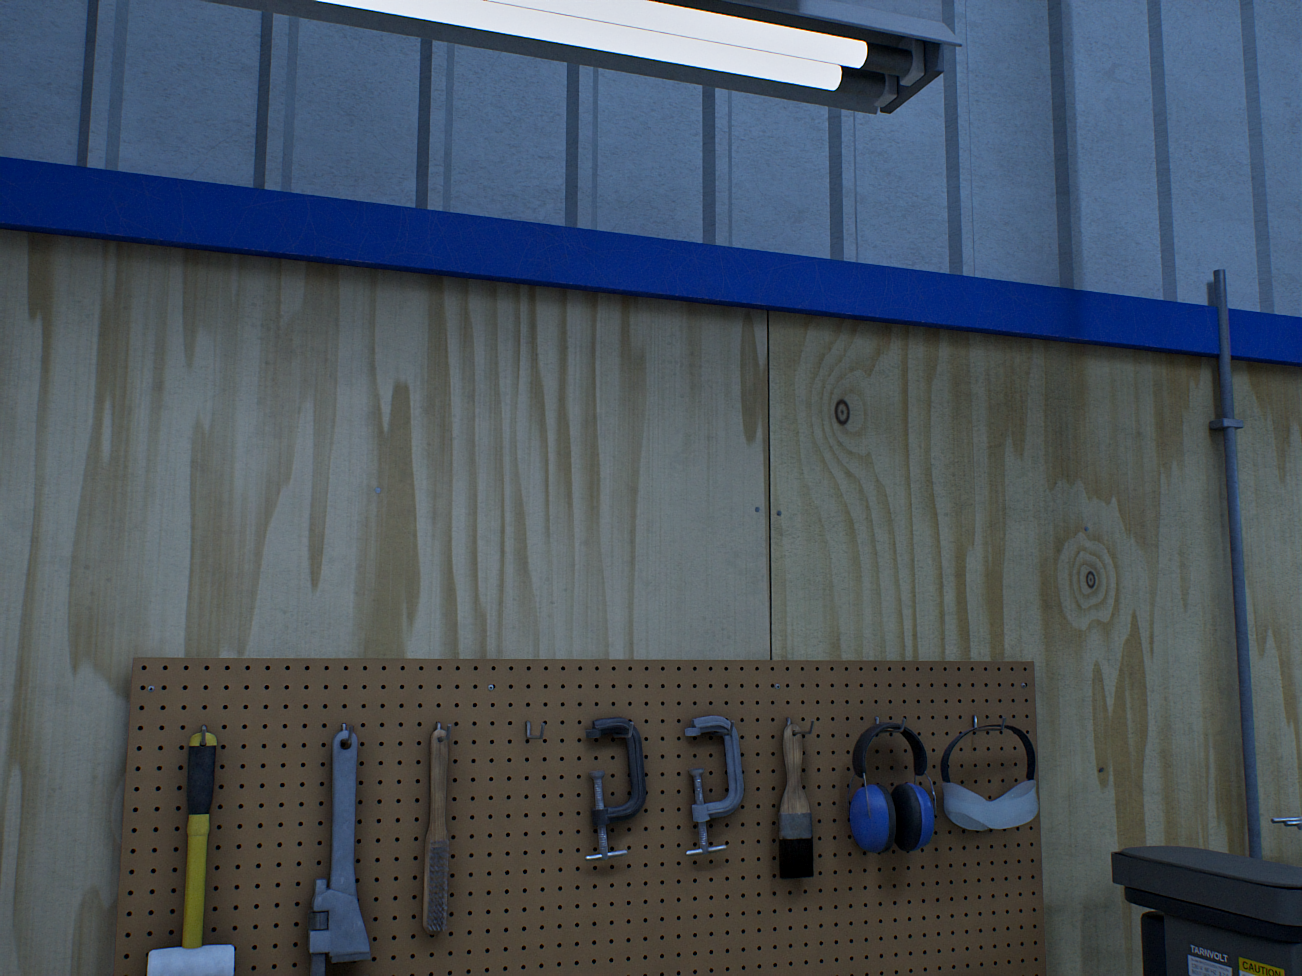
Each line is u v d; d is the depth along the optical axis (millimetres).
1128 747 2155
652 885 1804
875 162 2137
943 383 2125
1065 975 2054
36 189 1656
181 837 1603
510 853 1741
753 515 1973
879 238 2119
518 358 1876
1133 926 2110
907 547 2059
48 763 1594
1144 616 2203
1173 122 2351
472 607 1803
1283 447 2363
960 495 2107
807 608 1984
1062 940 2061
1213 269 2361
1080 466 2199
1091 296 2224
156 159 1737
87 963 1579
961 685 2020
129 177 1697
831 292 2045
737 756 1851
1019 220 2223
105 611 1640
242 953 1610
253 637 1697
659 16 1239
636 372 1938
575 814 1779
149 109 1742
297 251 1761
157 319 1710
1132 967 2099
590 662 1816
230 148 1773
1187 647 2225
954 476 2108
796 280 2026
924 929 1940
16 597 1607
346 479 1767
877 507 2050
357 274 1811
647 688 1840
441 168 1854
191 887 1568
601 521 1886
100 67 1709
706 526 1943
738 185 2041
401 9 1215
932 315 2105
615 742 1813
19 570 1612
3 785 1574
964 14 2218
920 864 1953
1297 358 2370
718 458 1965
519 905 1736
